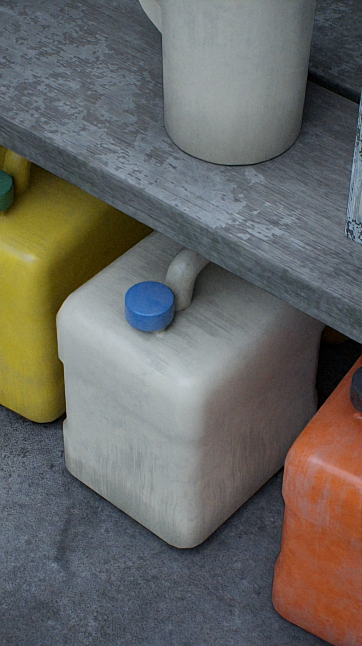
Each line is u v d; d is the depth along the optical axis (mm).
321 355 1424
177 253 1161
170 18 919
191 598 1233
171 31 925
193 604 1229
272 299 1178
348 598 1141
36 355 1285
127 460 1226
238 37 900
